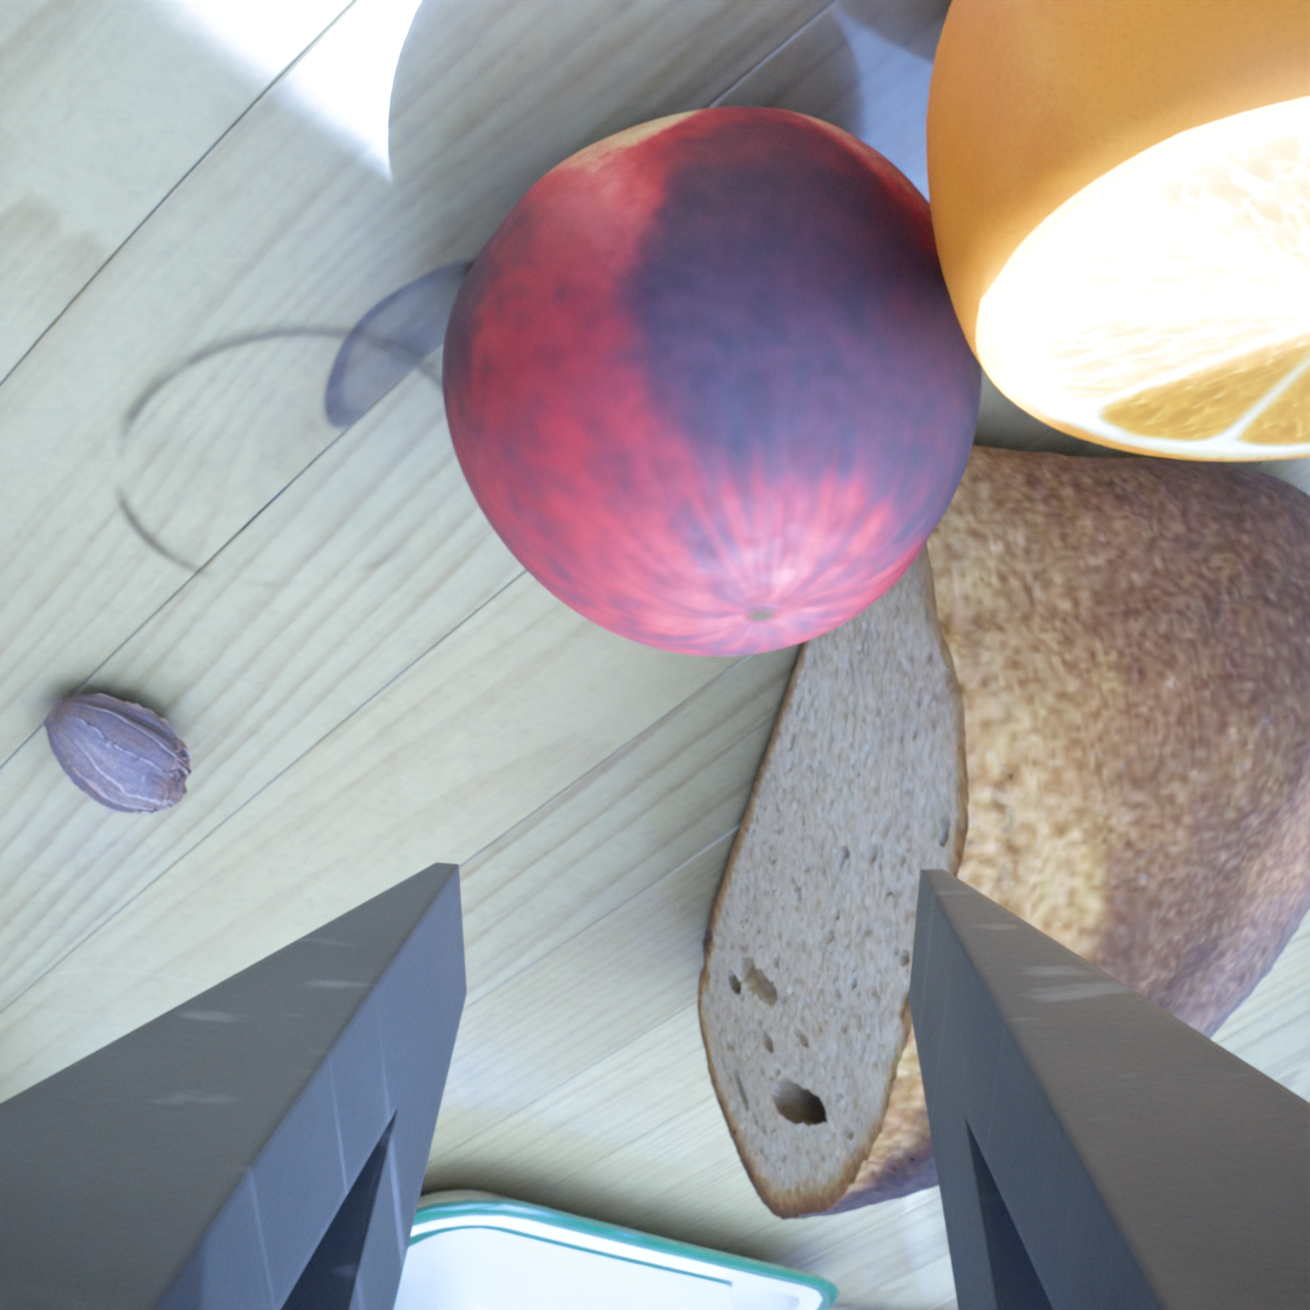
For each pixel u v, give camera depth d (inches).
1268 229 7.50
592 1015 17.46
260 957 15.63
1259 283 7.95
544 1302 20.35
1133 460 12.31
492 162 9.98
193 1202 3.17
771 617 9.30
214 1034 3.83
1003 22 7.52
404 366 10.99
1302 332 8.42
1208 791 11.32
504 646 13.14
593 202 8.79
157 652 12.47
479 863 15.14
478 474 9.42
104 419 10.81
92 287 10.04
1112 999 4.01
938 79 8.18
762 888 14.84
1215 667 11.37
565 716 13.88
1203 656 11.37
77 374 10.50
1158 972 11.83
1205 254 7.70
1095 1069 3.69
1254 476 12.40
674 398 8.55
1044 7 7.28
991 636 11.17
